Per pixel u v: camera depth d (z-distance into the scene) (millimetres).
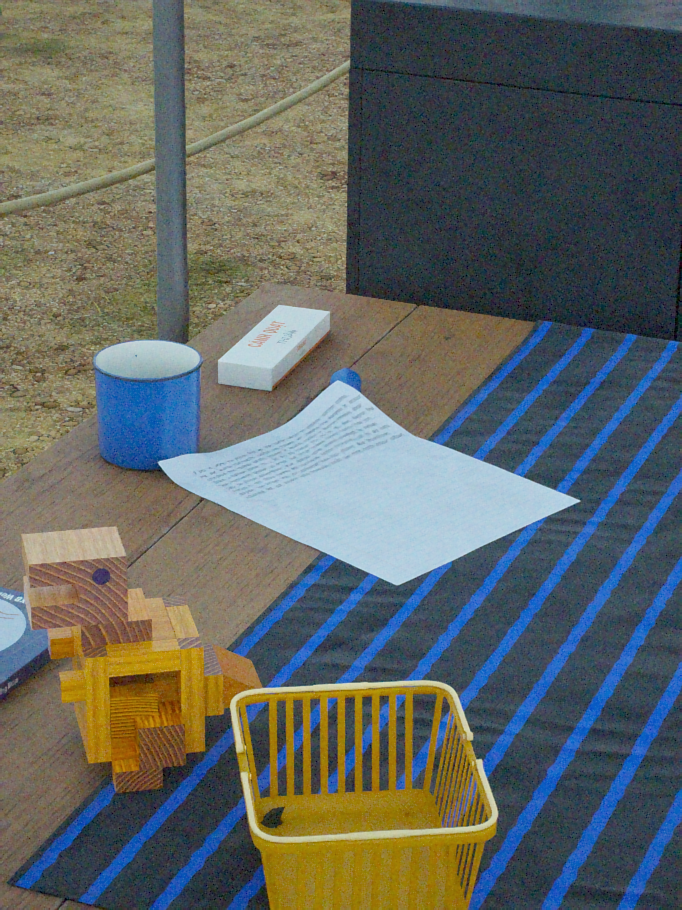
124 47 6415
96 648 1464
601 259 2341
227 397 2085
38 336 4378
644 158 2284
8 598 1696
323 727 1443
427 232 2404
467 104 2334
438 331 2244
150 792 1478
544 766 1514
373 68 2359
